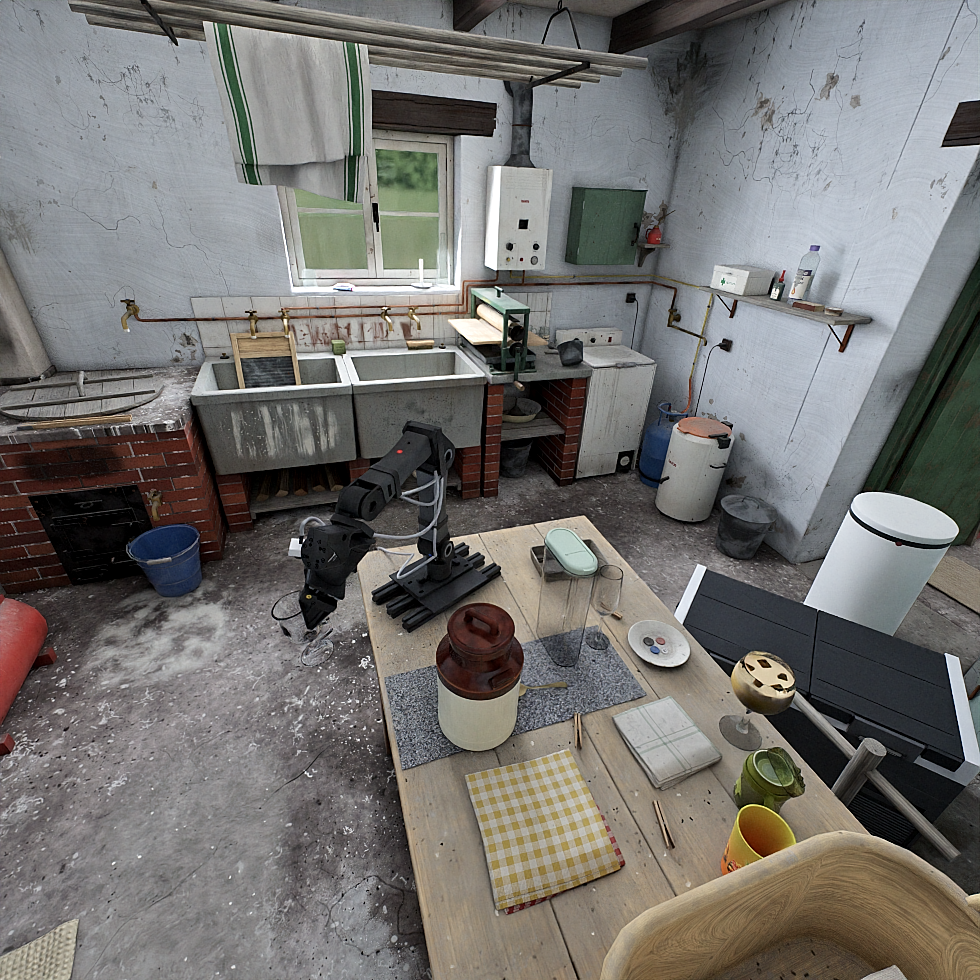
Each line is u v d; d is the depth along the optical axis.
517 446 3.738
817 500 2.710
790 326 2.722
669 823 0.899
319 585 0.950
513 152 2.886
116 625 2.328
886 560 2.066
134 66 2.337
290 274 2.932
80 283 2.648
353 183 1.721
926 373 2.423
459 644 0.889
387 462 1.020
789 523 2.892
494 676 0.903
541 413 3.593
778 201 2.696
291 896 1.492
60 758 1.811
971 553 3.094
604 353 3.441
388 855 1.585
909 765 1.515
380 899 1.491
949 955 0.665
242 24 1.328
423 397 2.860
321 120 1.555
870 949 0.737
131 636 2.277
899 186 2.176
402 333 3.282
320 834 1.630
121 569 2.562
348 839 1.619
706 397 3.362
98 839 1.601
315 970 1.360
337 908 1.471
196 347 2.953
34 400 2.380
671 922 0.613
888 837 1.655
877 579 2.114
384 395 2.778
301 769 1.801
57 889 1.494
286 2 2.398
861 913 0.732
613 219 3.215
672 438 3.098
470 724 0.950
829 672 1.656
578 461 3.539
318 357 3.066
